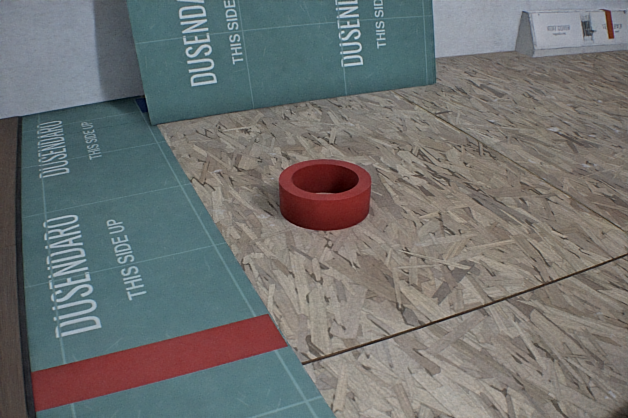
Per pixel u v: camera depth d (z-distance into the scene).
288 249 0.595
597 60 1.247
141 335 0.482
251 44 0.890
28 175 0.743
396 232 0.622
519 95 1.010
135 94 1.005
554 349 0.463
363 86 0.997
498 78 1.096
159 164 0.764
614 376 0.432
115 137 0.845
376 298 0.527
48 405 0.411
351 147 0.809
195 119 0.905
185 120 0.902
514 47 1.282
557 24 1.238
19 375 0.432
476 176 0.734
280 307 0.517
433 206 0.669
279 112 0.926
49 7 0.844
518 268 0.563
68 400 0.416
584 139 0.843
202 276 0.554
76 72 0.934
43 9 0.843
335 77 0.969
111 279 0.549
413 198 0.685
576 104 0.978
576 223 0.635
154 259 0.578
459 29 1.189
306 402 0.420
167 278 0.551
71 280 0.547
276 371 0.447
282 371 0.447
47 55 0.894
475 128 0.872
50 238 0.611
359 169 0.657
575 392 0.421
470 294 0.530
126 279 0.549
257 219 0.646
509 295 0.527
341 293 0.534
